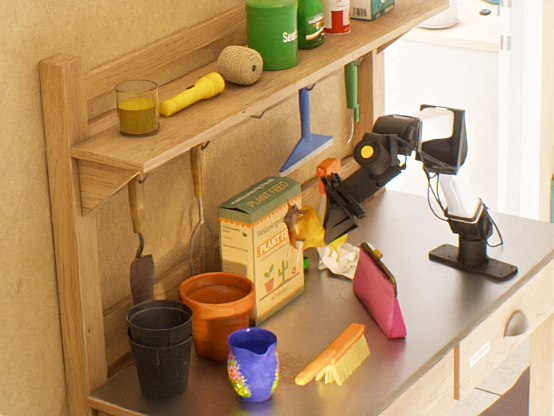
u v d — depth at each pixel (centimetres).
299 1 330.2
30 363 296.5
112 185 283.9
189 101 300.0
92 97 295.0
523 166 481.9
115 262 313.4
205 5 325.2
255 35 318.9
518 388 458.1
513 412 445.9
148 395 298.9
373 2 347.5
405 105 519.6
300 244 298.9
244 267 319.9
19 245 288.8
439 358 307.9
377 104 377.6
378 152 290.3
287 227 299.4
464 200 328.9
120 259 314.6
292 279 331.8
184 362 296.1
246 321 308.3
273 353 290.6
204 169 317.8
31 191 289.2
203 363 309.4
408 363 303.4
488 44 492.2
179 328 292.1
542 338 364.4
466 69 500.8
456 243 354.6
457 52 501.1
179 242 330.6
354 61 361.5
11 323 290.3
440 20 508.3
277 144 356.4
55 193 291.4
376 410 289.1
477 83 499.7
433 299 328.7
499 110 482.1
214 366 307.9
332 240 300.2
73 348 300.7
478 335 323.0
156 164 277.6
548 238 353.5
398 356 306.3
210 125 290.8
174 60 314.5
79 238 291.8
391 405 295.2
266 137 352.1
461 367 318.5
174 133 288.1
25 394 296.7
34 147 288.0
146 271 309.9
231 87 311.4
